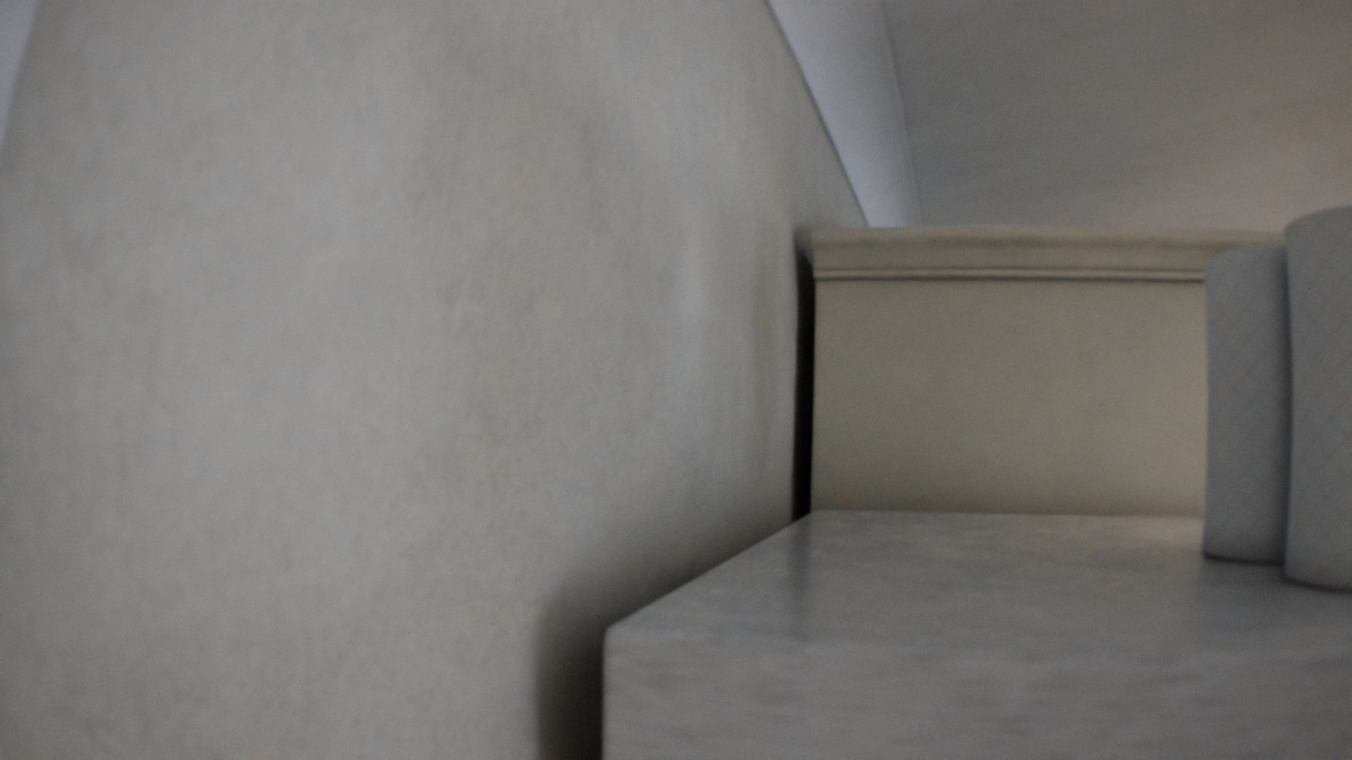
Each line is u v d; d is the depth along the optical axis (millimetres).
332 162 242
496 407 343
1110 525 740
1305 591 385
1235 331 512
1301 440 417
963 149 1532
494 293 339
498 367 344
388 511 274
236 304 208
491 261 336
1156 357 862
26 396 147
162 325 184
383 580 271
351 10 242
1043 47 1061
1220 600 382
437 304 300
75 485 160
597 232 436
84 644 159
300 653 230
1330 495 388
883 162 1598
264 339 219
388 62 263
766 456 841
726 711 337
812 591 440
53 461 154
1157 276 854
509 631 352
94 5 151
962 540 648
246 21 200
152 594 180
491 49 326
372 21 253
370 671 262
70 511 158
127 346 174
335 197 244
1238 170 1467
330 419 246
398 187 275
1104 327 881
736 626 358
